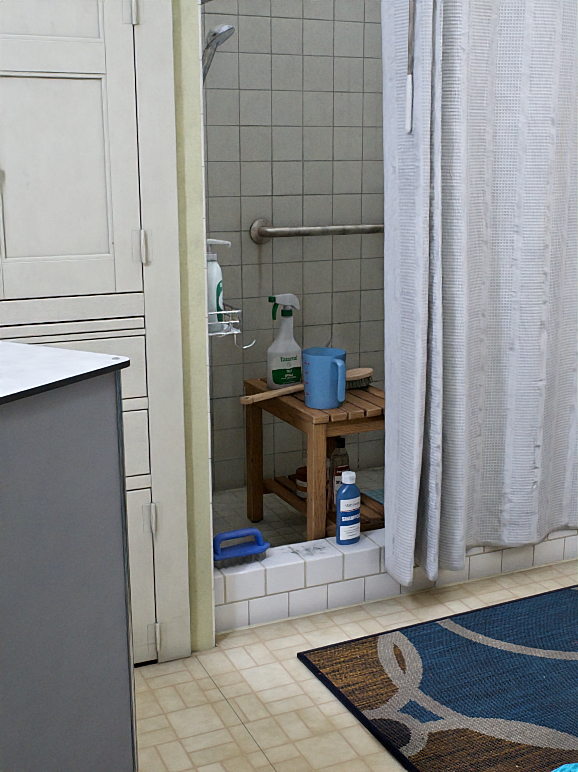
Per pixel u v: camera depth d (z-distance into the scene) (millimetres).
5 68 1864
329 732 1997
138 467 2144
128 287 2050
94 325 2037
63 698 1322
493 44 2397
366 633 2406
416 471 2368
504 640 2349
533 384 2578
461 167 2332
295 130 3127
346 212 3261
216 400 3211
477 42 2375
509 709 2059
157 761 1904
